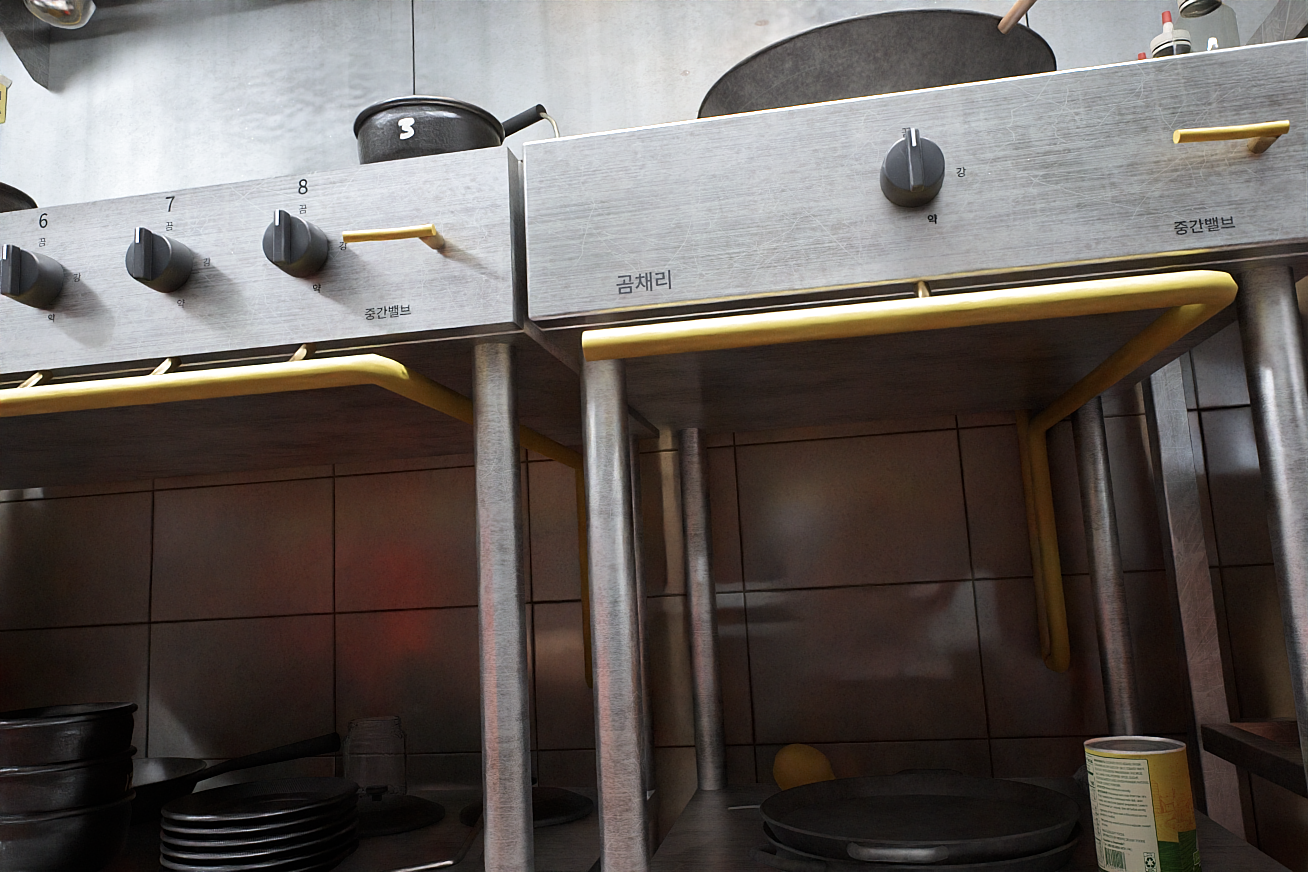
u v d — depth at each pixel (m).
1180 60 0.681
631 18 1.516
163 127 1.639
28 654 1.546
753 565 1.367
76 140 1.666
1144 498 1.289
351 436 1.211
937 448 1.345
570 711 1.383
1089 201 0.678
